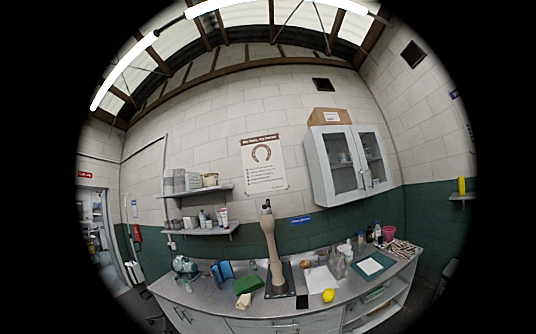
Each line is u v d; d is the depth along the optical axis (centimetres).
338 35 91.6
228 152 112.1
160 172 111.2
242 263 98.2
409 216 93.7
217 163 111.0
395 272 39.3
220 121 116.4
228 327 39.4
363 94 121.0
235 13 76.2
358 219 103.3
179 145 114.4
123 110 98.2
